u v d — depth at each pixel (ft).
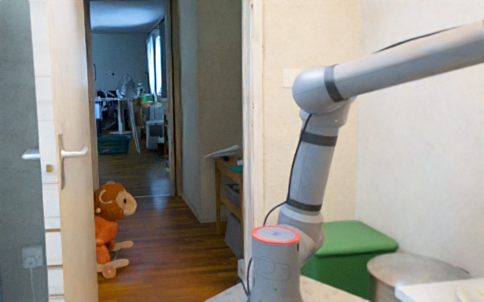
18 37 5.807
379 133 6.089
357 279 5.582
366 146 6.399
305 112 3.468
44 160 3.513
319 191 3.556
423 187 5.311
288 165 6.529
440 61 2.524
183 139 13.473
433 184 5.149
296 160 3.618
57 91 3.683
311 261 5.499
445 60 2.509
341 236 5.798
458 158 4.771
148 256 9.441
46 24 3.384
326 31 6.360
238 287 3.973
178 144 13.989
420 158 5.337
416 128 5.379
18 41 5.813
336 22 6.364
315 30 6.337
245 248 6.788
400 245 5.777
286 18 6.259
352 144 6.624
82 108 5.322
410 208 5.554
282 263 3.271
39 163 6.038
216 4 10.863
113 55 34.034
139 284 8.180
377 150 6.151
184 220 11.720
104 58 33.970
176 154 14.019
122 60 34.171
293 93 3.233
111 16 24.612
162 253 9.576
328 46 6.391
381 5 5.923
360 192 6.605
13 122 5.927
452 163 4.856
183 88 13.078
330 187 6.660
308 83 3.040
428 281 4.337
